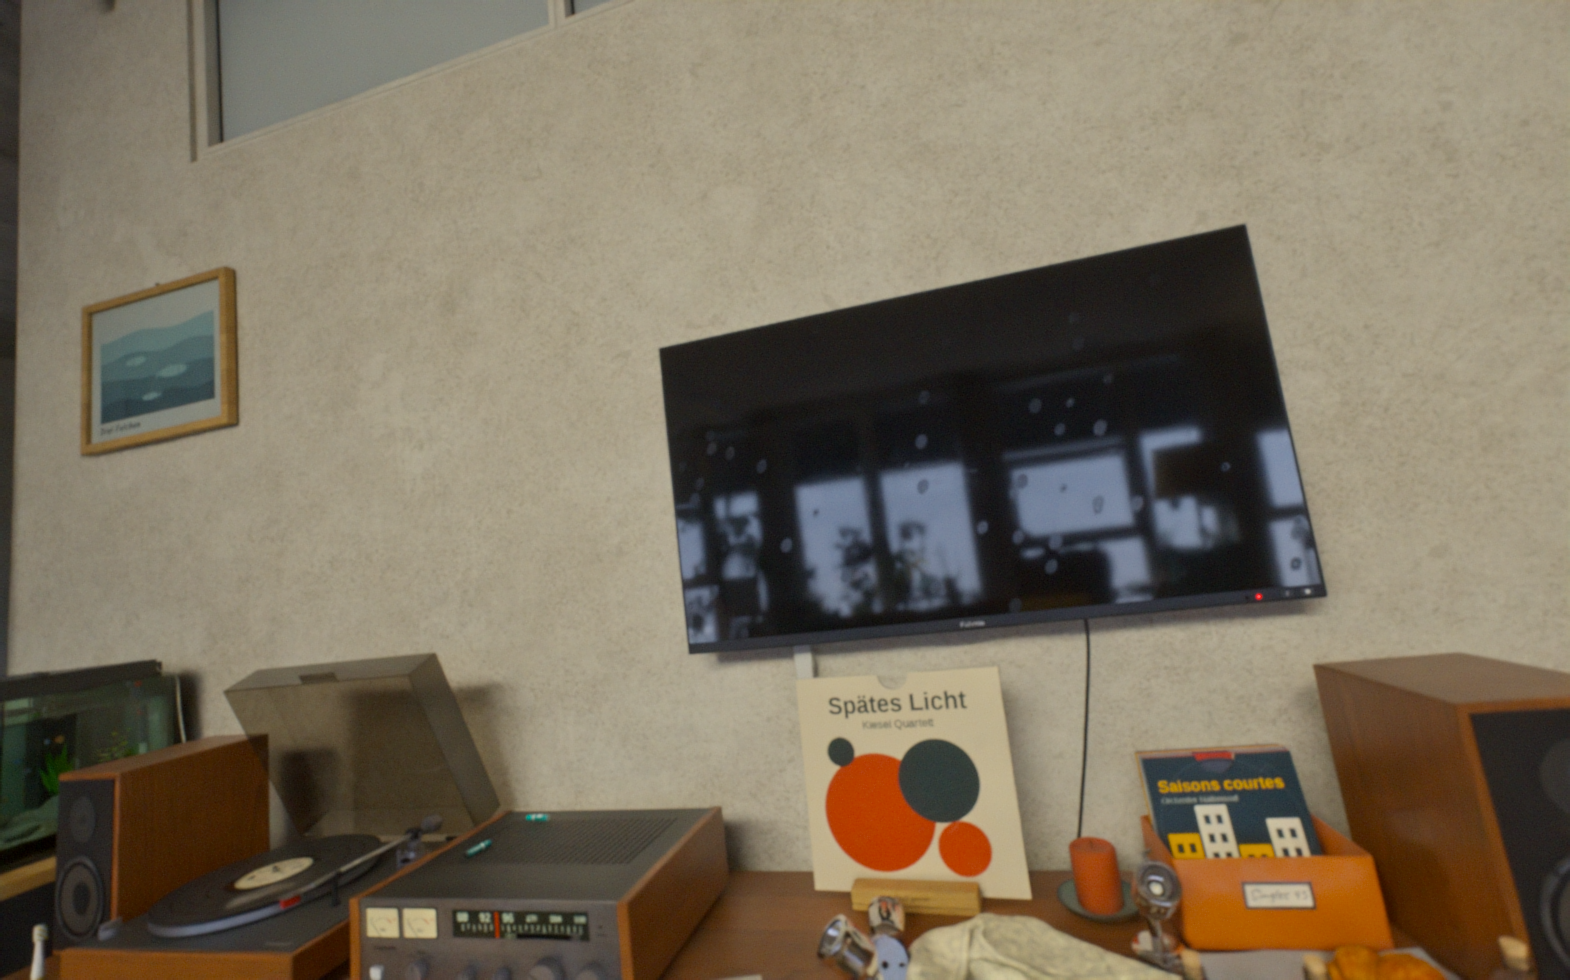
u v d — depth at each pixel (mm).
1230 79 1099
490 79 1512
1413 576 973
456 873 946
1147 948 770
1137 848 1034
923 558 1077
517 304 1435
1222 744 1016
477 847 1004
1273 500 954
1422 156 1018
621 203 1388
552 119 1455
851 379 1135
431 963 858
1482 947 666
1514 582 943
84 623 1698
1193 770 899
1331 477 1011
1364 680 775
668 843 966
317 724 1476
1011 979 717
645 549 1302
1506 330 971
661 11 1406
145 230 1773
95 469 1740
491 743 1354
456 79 1538
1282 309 1048
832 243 1257
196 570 1615
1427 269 1003
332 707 1469
